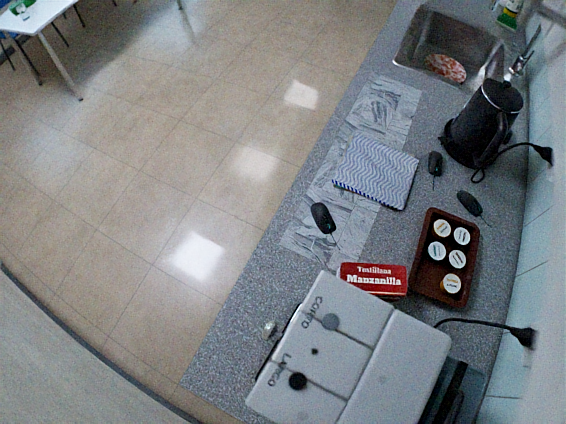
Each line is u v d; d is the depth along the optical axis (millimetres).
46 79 2423
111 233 1755
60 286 1613
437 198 798
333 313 399
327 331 392
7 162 2020
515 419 113
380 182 810
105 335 1502
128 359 1453
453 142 837
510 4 1182
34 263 1671
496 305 671
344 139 881
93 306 1568
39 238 1743
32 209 1835
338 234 759
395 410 345
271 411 350
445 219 752
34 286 1608
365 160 839
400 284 627
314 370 371
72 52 2576
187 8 2779
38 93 2344
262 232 1748
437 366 367
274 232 765
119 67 2410
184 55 2430
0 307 1054
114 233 1755
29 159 2020
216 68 2338
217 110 2140
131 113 2161
